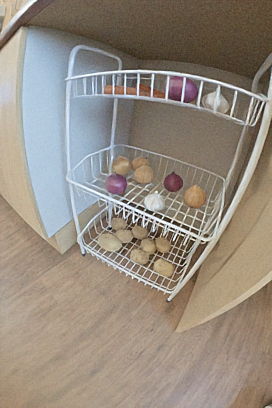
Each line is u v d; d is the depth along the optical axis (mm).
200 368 309
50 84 293
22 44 146
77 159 546
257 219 286
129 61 487
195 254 764
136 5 117
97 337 404
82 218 721
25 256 607
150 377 292
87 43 285
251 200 368
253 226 296
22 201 483
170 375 297
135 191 991
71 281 571
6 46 151
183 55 387
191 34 210
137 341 411
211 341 400
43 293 494
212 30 161
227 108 212
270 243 192
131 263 691
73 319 442
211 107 221
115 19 173
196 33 198
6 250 598
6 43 145
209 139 630
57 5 84
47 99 316
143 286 605
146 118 718
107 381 265
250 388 178
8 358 218
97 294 548
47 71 258
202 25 153
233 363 299
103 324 451
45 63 235
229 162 634
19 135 300
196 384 254
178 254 757
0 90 250
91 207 756
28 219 544
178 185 469
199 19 133
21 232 712
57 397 168
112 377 281
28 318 387
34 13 84
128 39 300
